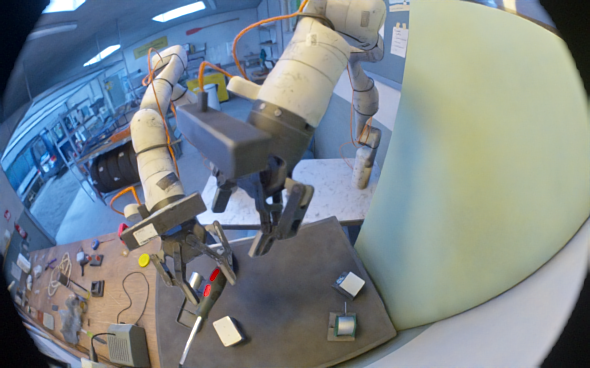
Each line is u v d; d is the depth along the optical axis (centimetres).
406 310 41.1
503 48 8.1
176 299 43.5
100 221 177.9
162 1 126.9
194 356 31.2
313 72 15.8
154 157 26.0
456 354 10.0
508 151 13.2
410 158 34.1
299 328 39.2
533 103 7.3
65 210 192.1
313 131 19.1
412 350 21.2
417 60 23.7
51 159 243.5
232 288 47.7
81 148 164.6
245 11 338.3
